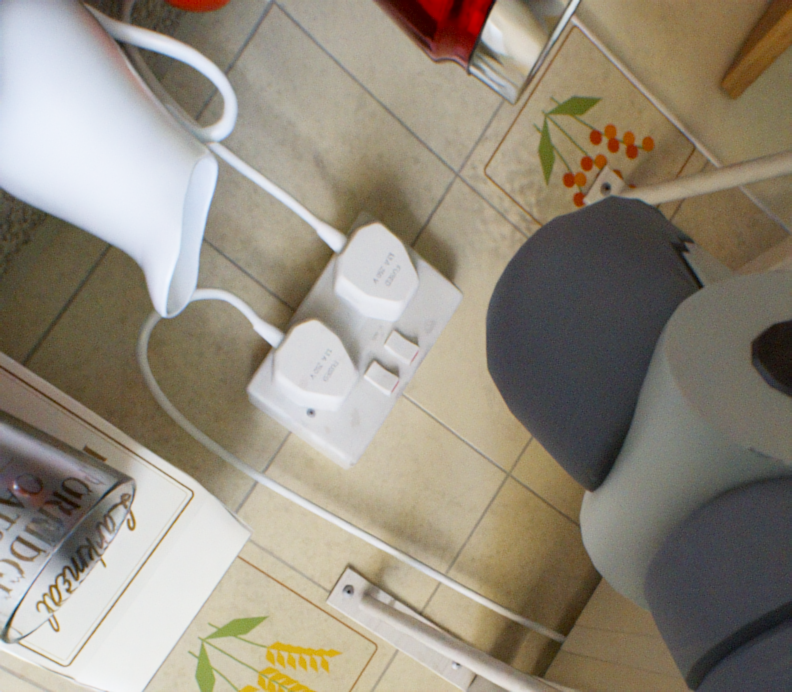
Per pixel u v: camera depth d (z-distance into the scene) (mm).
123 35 342
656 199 509
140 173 322
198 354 470
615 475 73
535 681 365
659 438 64
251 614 481
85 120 313
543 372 74
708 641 60
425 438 509
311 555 491
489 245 518
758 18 574
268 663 485
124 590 358
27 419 350
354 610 495
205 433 472
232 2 472
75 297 452
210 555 374
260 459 481
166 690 469
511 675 375
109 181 323
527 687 364
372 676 503
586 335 70
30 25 301
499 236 519
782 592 55
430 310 475
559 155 529
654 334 67
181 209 328
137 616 360
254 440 479
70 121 312
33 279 446
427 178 505
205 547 373
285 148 481
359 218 463
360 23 492
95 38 317
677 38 558
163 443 465
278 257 481
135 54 386
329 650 495
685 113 562
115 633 357
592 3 541
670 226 76
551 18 175
